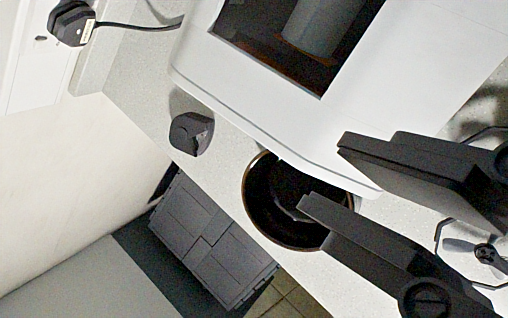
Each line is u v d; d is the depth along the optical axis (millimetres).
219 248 1193
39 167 730
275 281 1643
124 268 1277
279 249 528
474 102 358
